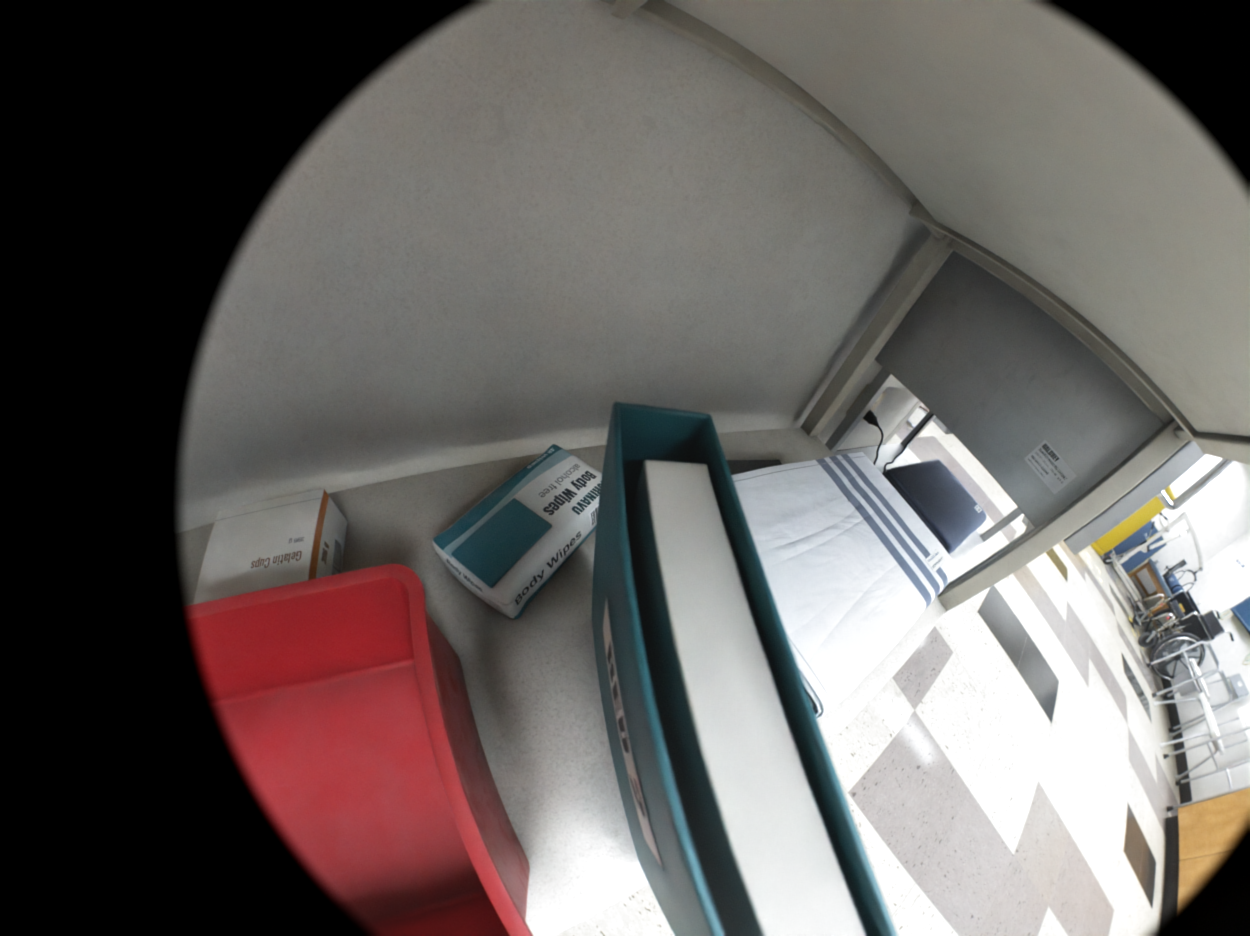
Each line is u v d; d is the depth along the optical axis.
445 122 0.112
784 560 0.348
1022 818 0.609
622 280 0.349
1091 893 0.444
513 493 0.326
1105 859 0.548
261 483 0.176
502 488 0.322
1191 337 0.112
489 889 0.081
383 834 0.111
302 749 0.104
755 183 0.317
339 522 0.222
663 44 0.141
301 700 0.126
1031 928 0.362
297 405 0.177
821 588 0.346
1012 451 0.540
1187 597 2.004
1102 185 0.080
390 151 0.101
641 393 0.521
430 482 0.328
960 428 0.609
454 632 0.256
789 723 0.099
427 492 0.320
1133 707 1.341
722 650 0.102
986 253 0.327
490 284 0.258
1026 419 0.507
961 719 0.777
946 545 0.776
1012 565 0.509
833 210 0.397
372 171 0.102
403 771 0.154
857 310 0.623
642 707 0.078
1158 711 1.548
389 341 0.222
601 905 0.162
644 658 0.083
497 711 0.236
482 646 0.264
